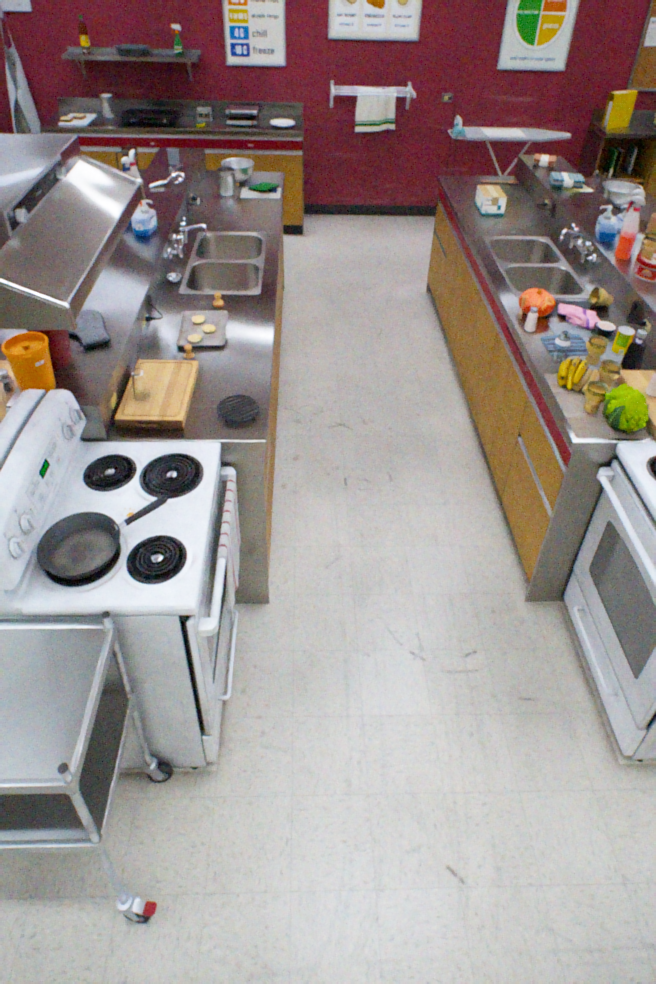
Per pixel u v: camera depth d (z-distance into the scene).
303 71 6.112
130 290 3.039
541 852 2.269
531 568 3.010
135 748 2.340
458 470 3.809
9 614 1.867
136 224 3.489
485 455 3.921
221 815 2.335
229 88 6.181
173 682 2.093
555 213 4.187
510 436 3.314
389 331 5.044
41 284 1.309
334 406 4.267
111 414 2.471
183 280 3.472
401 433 4.065
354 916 2.112
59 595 1.886
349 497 3.611
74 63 6.020
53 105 6.228
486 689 2.740
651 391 2.653
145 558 1.984
